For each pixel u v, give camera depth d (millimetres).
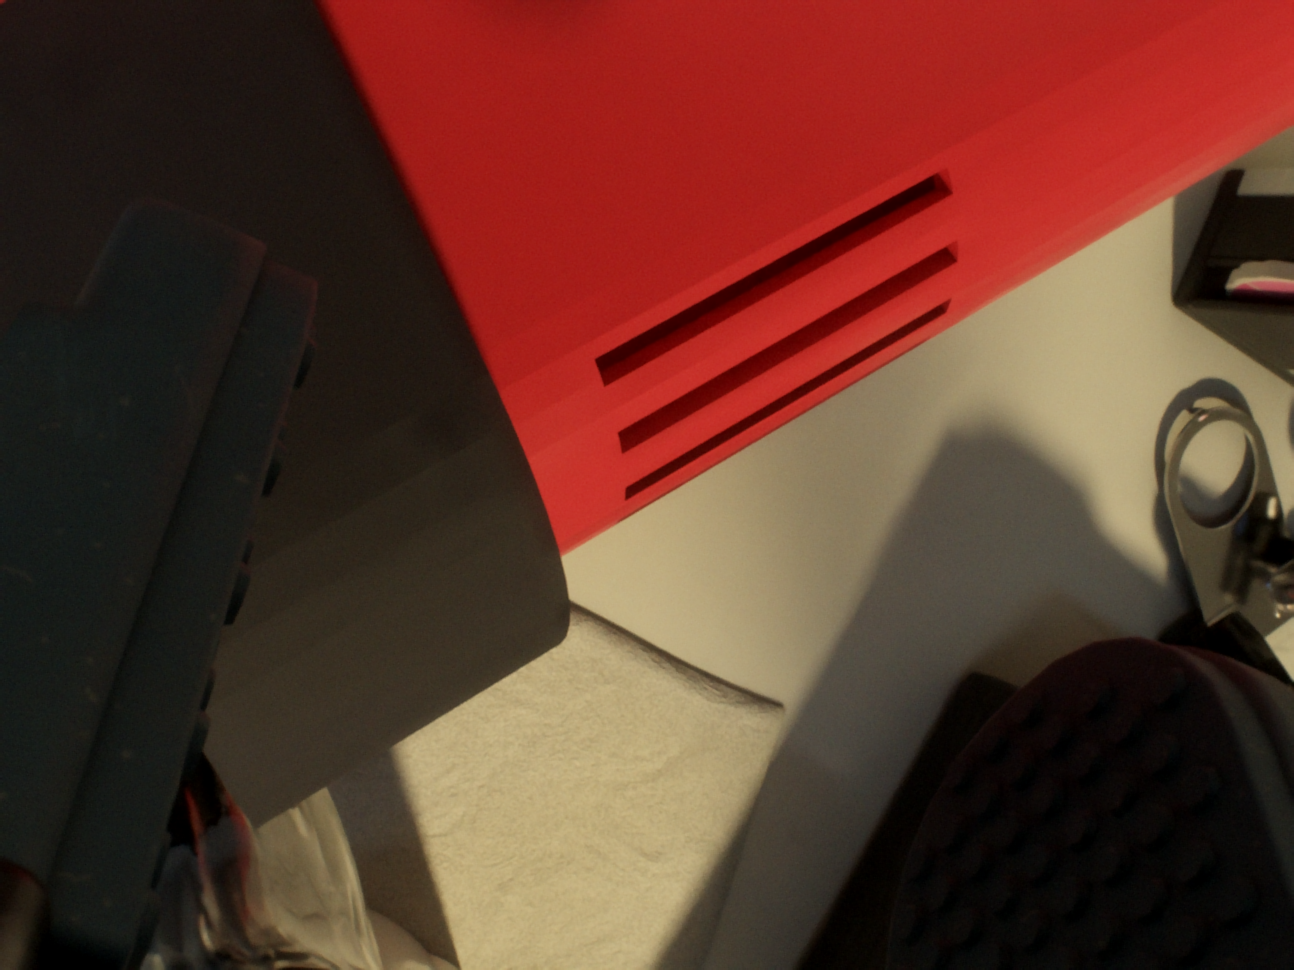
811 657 442
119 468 62
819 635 442
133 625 58
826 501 436
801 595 437
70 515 59
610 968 428
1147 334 476
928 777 450
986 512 460
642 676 418
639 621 417
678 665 422
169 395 67
